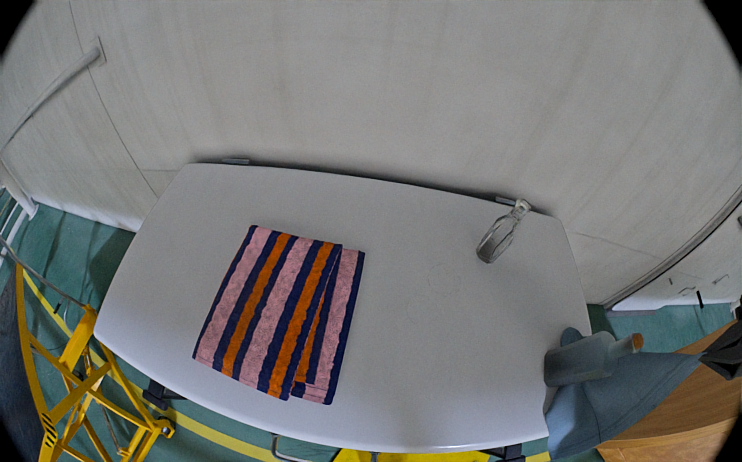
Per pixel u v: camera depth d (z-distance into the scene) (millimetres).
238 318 306
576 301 373
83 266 848
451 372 303
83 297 749
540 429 243
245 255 362
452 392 286
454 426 258
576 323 346
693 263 464
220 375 269
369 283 373
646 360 157
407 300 362
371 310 349
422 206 471
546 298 375
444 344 326
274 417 250
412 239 425
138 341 265
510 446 251
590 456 530
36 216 954
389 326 337
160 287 325
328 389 275
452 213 468
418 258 405
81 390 278
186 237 387
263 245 376
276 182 479
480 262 409
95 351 624
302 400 269
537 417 256
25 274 621
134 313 289
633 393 159
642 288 727
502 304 366
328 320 328
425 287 376
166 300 315
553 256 431
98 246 945
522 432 245
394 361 309
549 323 347
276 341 296
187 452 527
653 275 664
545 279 398
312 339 307
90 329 596
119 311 283
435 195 492
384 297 362
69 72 179
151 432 446
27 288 580
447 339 330
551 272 408
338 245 388
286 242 382
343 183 489
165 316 300
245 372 268
